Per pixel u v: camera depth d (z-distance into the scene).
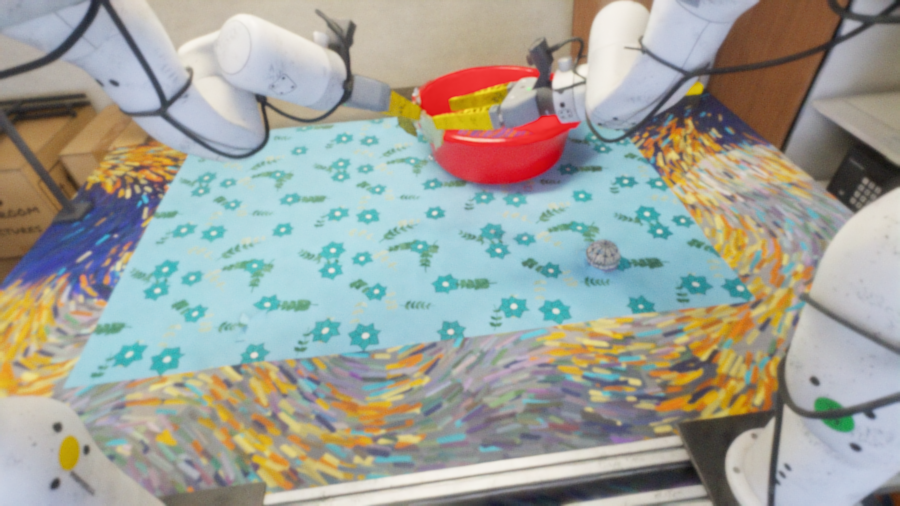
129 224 1.029
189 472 0.625
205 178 1.149
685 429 0.598
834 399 0.320
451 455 0.625
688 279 0.832
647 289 0.820
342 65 0.590
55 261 0.951
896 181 1.454
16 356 0.780
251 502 0.558
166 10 1.606
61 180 1.566
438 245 0.928
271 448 0.644
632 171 1.084
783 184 1.022
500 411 0.667
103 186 1.146
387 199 1.050
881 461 0.316
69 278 0.912
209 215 1.038
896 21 0.313
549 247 0.907
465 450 0.629
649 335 0.750
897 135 1.359
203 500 0.563
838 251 0.293
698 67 0.465
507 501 0.580
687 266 0.855
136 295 0.867
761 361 0.706
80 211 1.053
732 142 1.156
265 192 1.092
